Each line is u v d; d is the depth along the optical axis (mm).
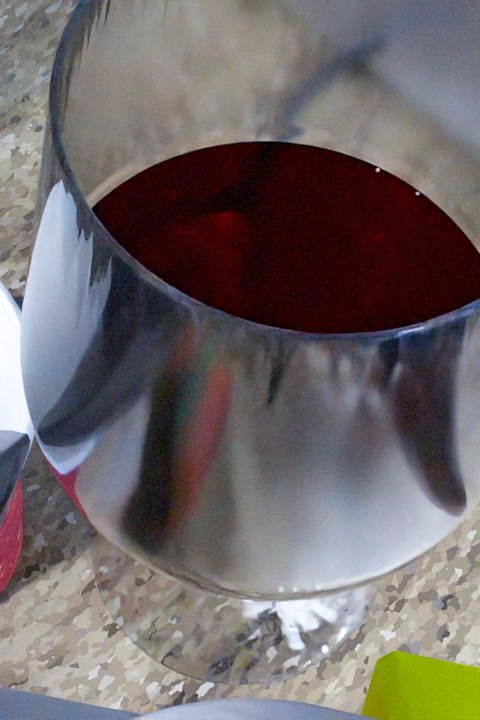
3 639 306
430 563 321
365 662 309
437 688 116
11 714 119
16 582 312
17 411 231
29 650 305
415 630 313
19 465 187
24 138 370
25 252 353
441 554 322
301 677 307
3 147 368
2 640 306
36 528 319
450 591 318
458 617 315
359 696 305
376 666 121
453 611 316
